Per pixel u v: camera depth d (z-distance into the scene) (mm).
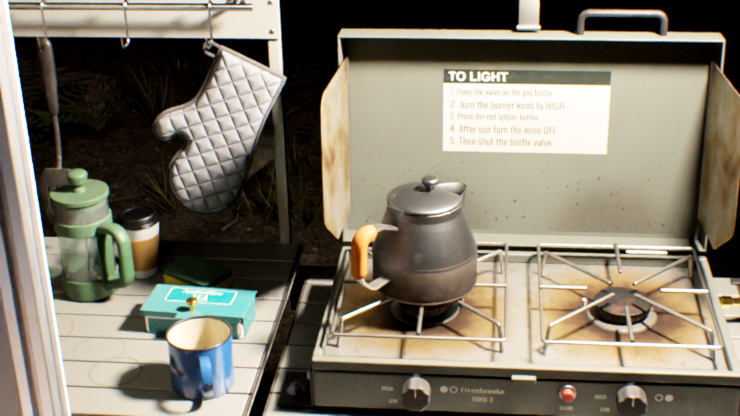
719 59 1750
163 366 1680
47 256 1989
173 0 1850
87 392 1625
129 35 1882
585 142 1844
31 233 1331
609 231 1892
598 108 1822
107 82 4499
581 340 1655
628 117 1823
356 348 1649
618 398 1557
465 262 1656
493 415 1626
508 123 1846
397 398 1611
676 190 1857
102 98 4474
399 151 1881
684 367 1588
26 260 1318
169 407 1589
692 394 1561
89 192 1804
